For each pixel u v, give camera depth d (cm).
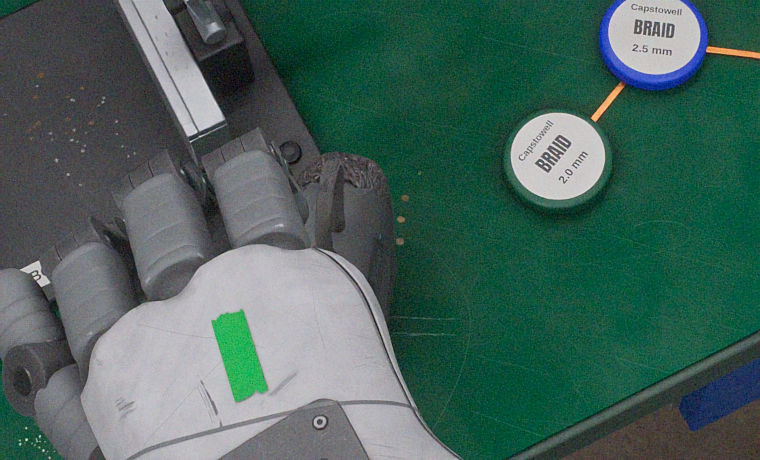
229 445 39.8
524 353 80.0
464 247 81.7
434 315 80.8
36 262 81.7
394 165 83.1
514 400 79.4
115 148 83.3
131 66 84.5
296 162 82.6
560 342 80.1
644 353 79.8
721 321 80.0
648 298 80.5
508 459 78.8
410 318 80.8
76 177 82.9
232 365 40.4
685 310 80.3
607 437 156.4
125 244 47.7
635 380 79.4
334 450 39.0
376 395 39.8
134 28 81.0
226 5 80.7
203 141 79.6
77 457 44.2
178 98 79.8
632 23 83.6
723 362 80.0
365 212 72.1
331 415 39.3
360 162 73.6
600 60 84.2
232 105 83.6
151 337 41.4
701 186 82.1
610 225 81.7
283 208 43.2
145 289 43.0
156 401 40.7
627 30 83.5
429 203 82.5
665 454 155.7
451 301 81.0
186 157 82.9
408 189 82.7
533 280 81.1
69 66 84.7
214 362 40.6
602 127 83.2
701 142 82.7
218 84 82.4
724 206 81.7
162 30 80.3
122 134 83.5
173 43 80.1
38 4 85.8
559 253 81.4
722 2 84.9
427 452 39.3
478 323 80.6
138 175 46.4
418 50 84.9
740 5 84.8
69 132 83.6
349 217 71.7
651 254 81.2
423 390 79.8
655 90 83.6
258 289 41.0
